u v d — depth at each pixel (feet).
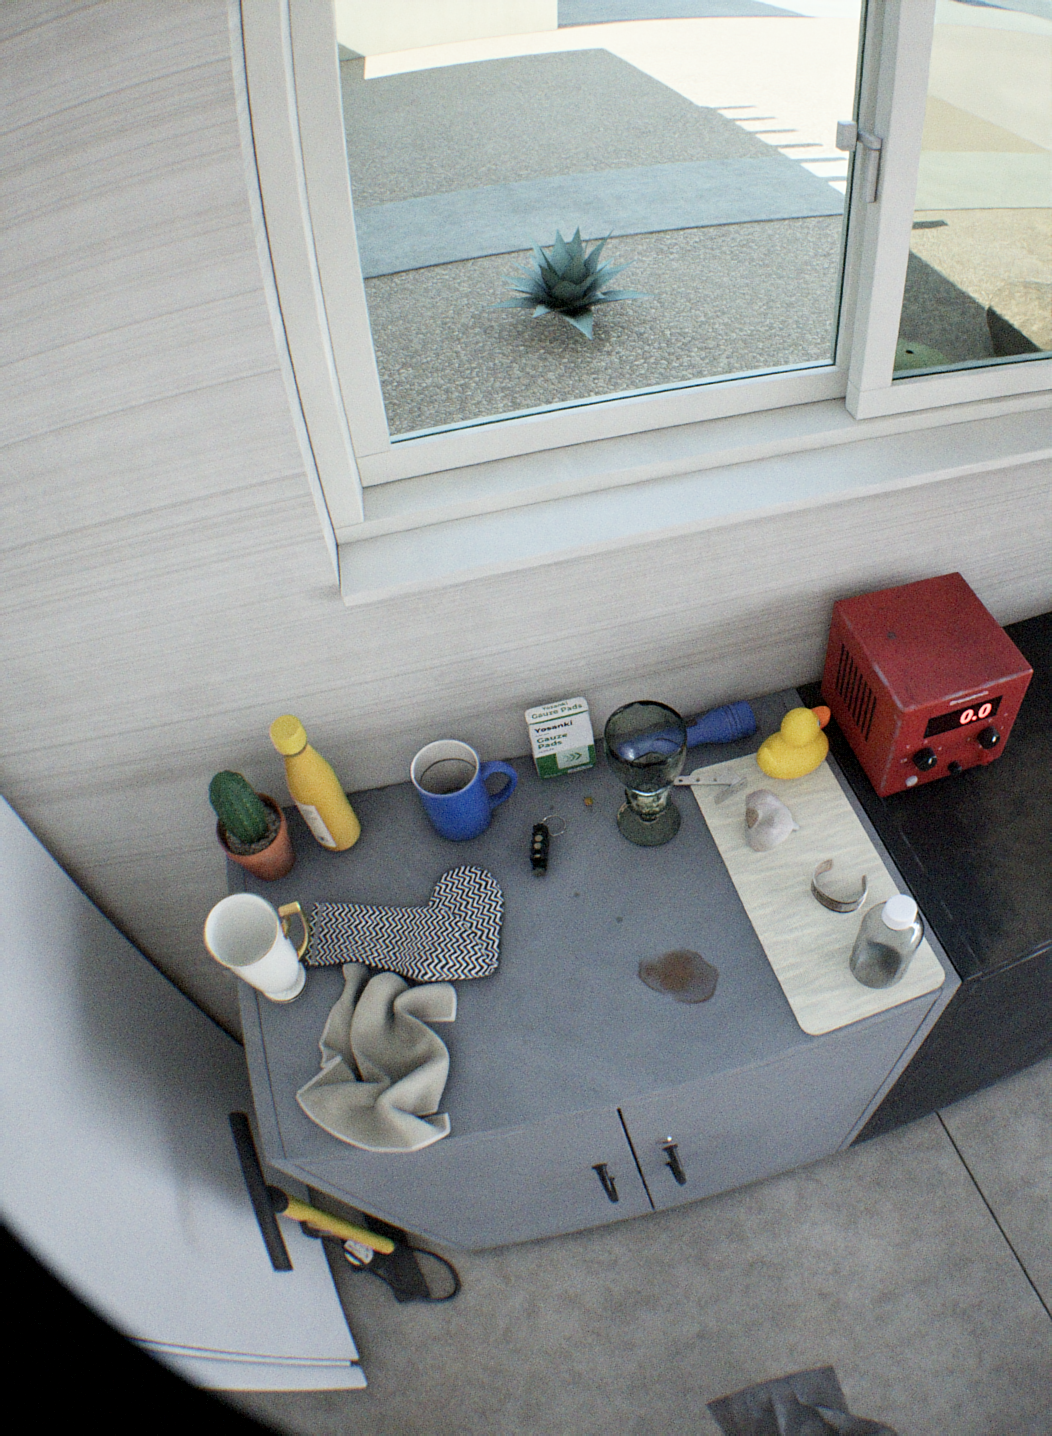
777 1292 3.970
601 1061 2.595
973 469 3.395
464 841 3.217
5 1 1.270
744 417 3.433
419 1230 3.243
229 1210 2.915
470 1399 3.165
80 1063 2.326
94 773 2.781
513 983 2.790
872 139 2.760
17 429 1.962
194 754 2.925
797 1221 4.365
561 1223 3.838
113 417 2.097
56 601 2.326
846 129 2.789
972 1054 3.887
